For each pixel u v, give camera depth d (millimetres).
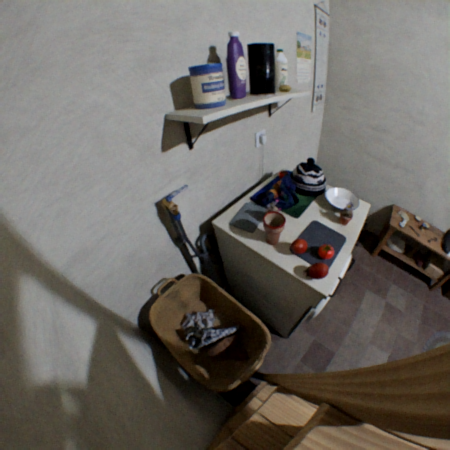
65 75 254
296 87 970
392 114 1018
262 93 592
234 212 865
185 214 814
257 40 597
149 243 727
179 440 267
